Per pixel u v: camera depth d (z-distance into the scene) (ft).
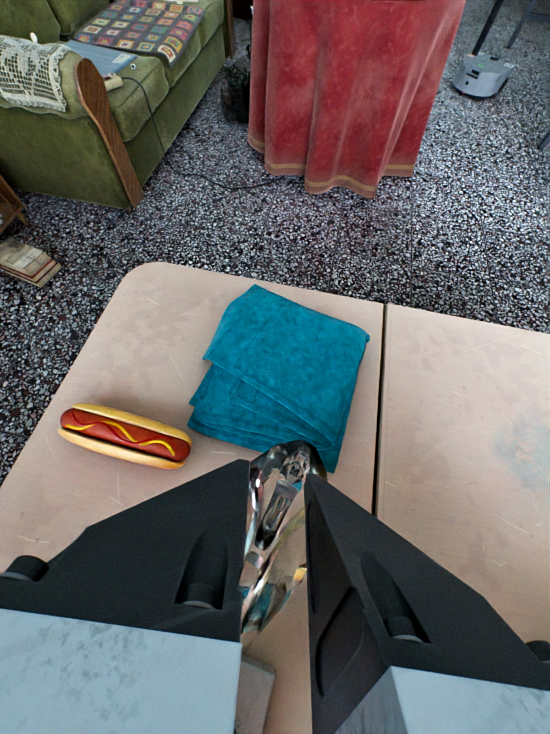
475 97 7.582
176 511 0.220
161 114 5.201
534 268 4.976
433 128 6.838
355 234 5.170
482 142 6.653
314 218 5.311
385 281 4.716
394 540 0.251
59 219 5.030
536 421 1.188
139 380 1.202
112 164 4.235
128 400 1.163
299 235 5.102
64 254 4.689
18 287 4.368
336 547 0.224
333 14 3.618
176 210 5.254
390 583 0.202
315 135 4.704
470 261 4.989
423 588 0.201
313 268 4.777
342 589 0.200
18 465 1.045
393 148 5.169
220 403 1.094
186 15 5.471
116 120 4.190
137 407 1.152
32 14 4.272
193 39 5.505
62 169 4.352
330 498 0.300
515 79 8.124
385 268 4.841
